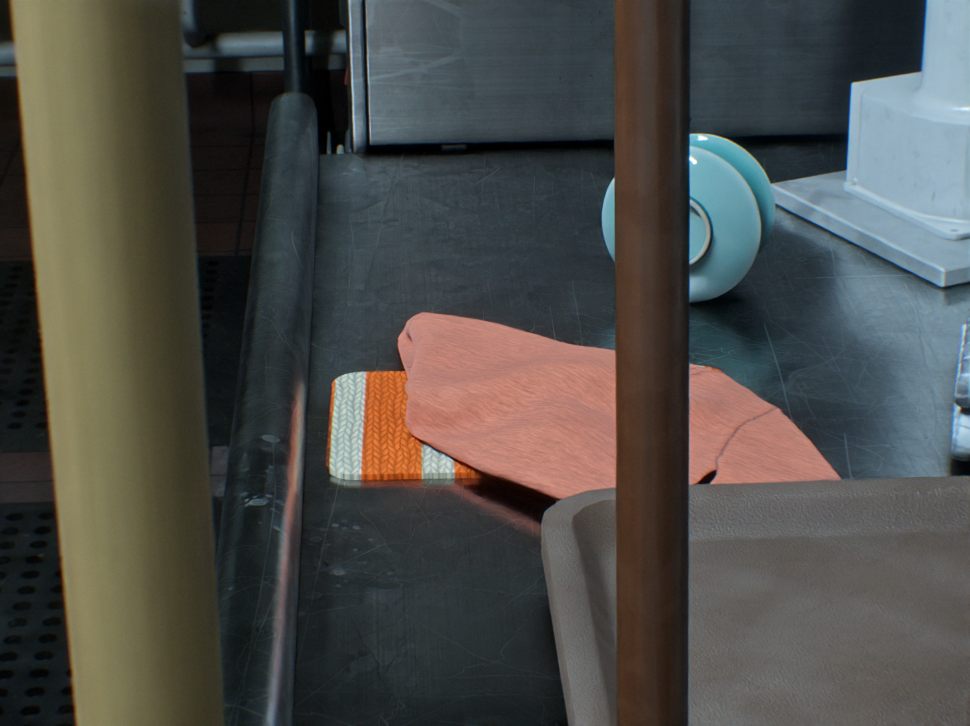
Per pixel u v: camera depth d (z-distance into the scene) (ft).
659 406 2.566
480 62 5.936
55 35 1.136
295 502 3.836
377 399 4.518
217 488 10.731
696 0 5.905
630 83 2.488
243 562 3.539
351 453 4.292
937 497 3.912
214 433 11.232
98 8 1.129
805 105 6.029
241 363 4.321
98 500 1.233
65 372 1.212
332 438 4.353
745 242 4.898
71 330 1.199
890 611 3.643
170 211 1.186
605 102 5.996
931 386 4.587
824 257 5.262
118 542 1.241
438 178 5.801
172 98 1.171
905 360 4.709
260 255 4.802
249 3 15.584
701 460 4.232
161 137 1.169
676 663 2.646
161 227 1.185
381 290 5.091
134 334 1.197
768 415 4.445
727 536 3.876
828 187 5.575
